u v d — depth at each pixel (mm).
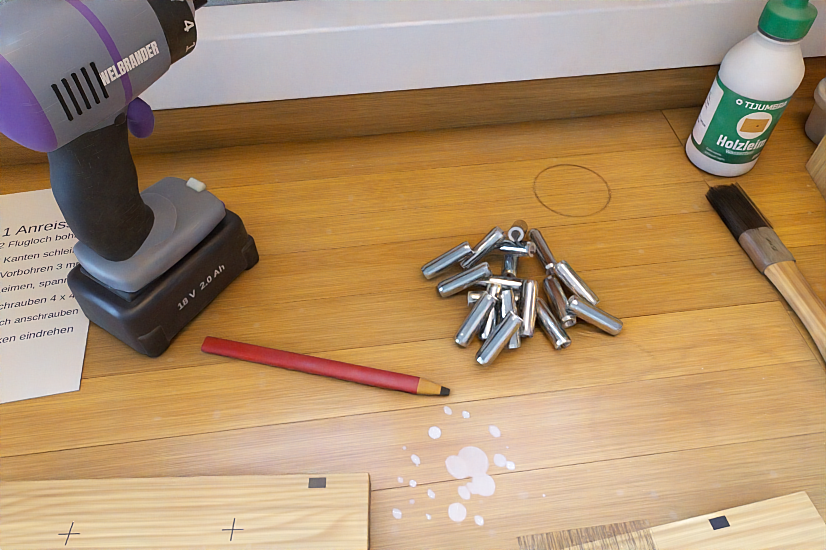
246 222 513
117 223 374
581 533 340
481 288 462
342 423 401
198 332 445
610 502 368
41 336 442
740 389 415
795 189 535
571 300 440
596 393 413
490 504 368
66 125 306
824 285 469
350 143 576
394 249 494
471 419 402
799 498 351
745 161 529
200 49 466
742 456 385
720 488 373
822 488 373
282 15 479
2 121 299
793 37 451
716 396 411
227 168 555
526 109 586
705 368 425
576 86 572
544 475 379
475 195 532
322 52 480
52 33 288
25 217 516
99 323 433
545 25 487
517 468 381
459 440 393
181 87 488
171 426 400
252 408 408
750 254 482
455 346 437
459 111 577
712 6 493
